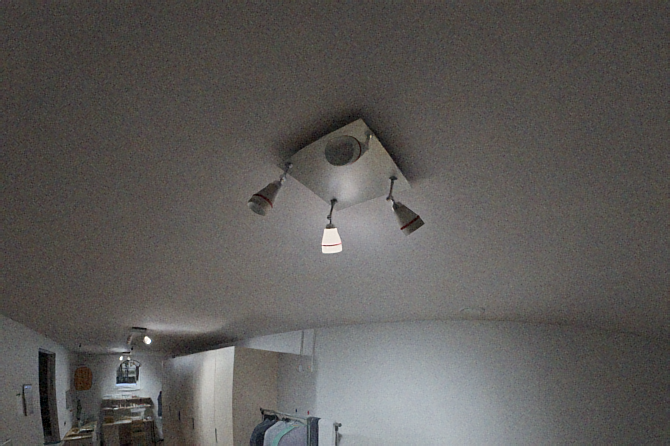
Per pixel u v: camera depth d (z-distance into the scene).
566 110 0.164
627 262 0.563
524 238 0.640
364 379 2.140
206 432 2.511
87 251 0.313
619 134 0.163
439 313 1.660
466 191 0.473
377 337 2.061
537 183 0.383
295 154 0.307
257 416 2.444
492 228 0.623
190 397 2.754
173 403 3.278
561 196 0.400
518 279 0.956
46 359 1.601
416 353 1.927
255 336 2.775
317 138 0.290
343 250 0.835
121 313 1.040
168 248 0.547
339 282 1.173
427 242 0.762
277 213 0.548
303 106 0.199
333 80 0.156
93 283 0.511
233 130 0.205
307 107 0.203
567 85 0.120
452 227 0.652
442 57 0.122
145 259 0.547
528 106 0.182
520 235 0.628
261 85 0.133
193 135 0.175
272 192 0.333
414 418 1.972
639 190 0.262
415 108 0.228
